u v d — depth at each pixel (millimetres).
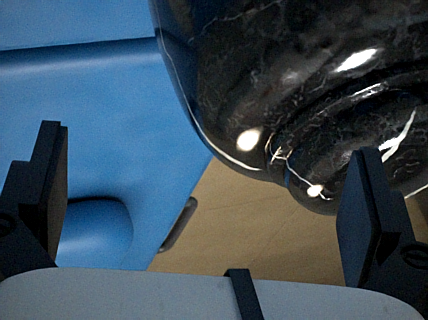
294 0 420
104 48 769
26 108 788
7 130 810
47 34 700
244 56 433
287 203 3027
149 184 1024
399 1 418
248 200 2876
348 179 251
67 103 804
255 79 433
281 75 427
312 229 3383
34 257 199
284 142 452
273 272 3732
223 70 443
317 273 3991
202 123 477
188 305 180
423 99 432
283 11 421
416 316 187
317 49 419
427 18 424
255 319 176
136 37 752
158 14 493
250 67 432
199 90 462
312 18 417
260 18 426
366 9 415
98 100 818
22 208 212
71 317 174
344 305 187
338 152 435
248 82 436
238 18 433
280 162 468
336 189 454
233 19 435
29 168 222
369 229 222
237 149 473
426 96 433
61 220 247
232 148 474
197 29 454
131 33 739
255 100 439
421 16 423
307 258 3717
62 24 695
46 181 221
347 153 434
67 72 761
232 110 450
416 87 435
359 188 237
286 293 188
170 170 1009
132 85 814
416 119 430
